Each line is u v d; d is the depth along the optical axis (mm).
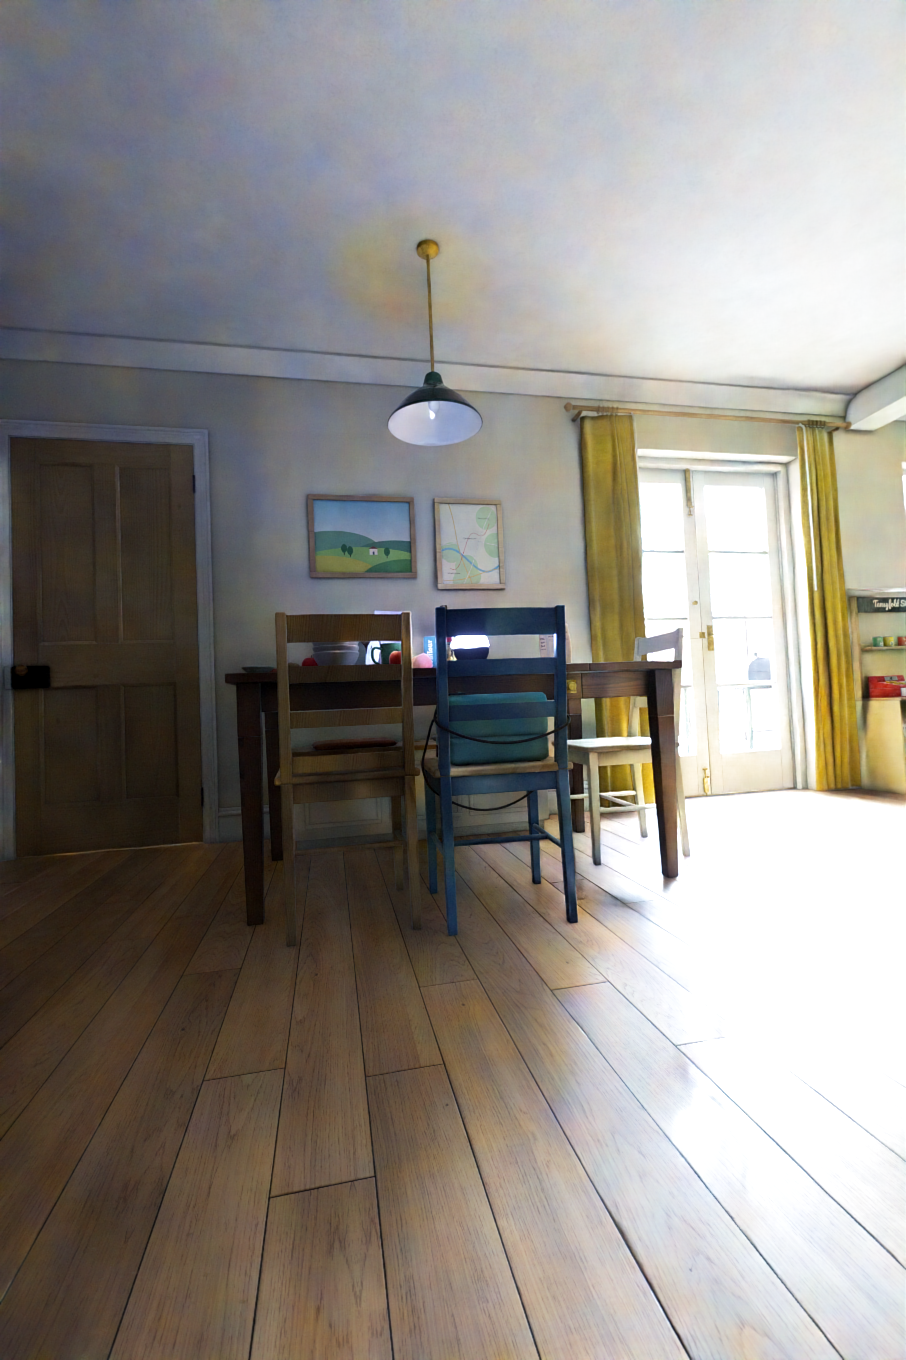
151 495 2982
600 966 1404
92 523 2918
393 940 1616
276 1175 812
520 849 2554
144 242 2327
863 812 3009
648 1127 872
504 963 1443
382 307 2765
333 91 1790
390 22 1617
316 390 3166
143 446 2975
